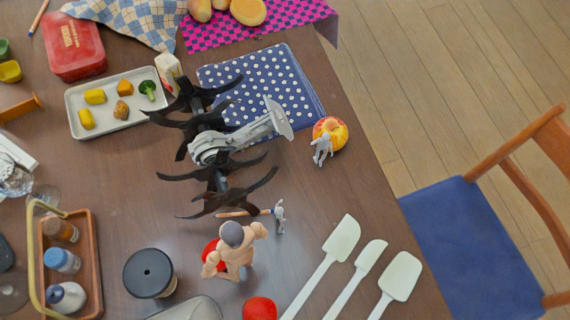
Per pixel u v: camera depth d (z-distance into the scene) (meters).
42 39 1.012
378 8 2.078
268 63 0.989
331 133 0.847
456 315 1.033
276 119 0.739
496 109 1.850
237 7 0.998
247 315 0.712
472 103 1.860
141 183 0.865
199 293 0.778
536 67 1.953
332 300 0.778
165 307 0.766
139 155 0.891
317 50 1.017
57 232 0.734
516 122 1.825
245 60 0.993
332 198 0.861
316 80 0.981
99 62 0.935
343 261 0.803
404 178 1.702
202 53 1.005
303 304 0.774
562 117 1.842
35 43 1.007
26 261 0.793
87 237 0.808
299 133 0.922
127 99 0.944
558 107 0.890
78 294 0.724
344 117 0.941
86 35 0.953
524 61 1.965
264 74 0.977
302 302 0.768
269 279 0.791
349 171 0.887
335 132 0.850
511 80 1.917
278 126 0.729
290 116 0.930
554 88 1.906
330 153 0.904
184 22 1.042
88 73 0.954
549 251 1.591
